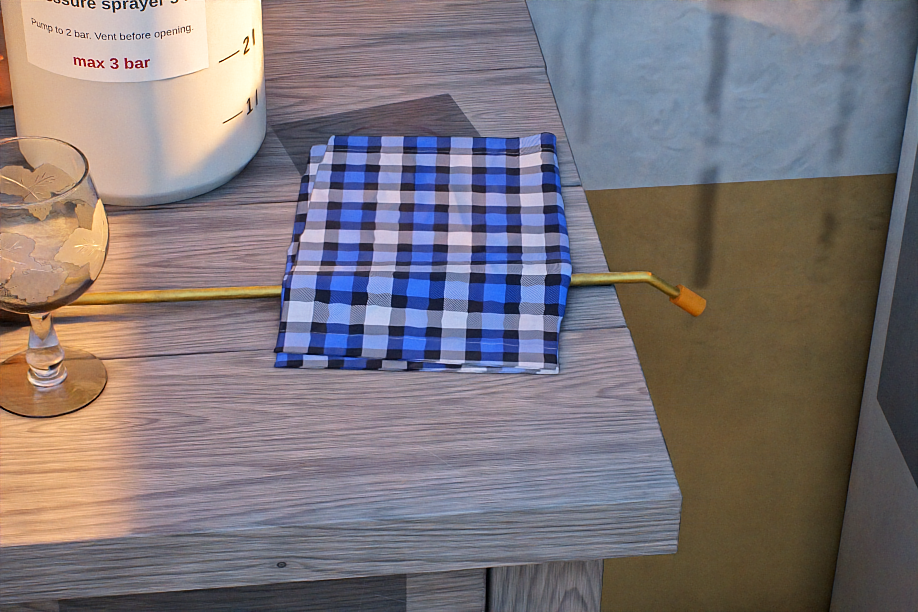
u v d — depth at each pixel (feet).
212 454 4.068
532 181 4.832
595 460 4.070
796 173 6.357
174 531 3.893
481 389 4.242
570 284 4.517
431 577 4.140
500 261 4.553
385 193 4.788
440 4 5.552
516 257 4.581
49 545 3.868
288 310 4.397
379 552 3.976
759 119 6.231
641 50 6.049
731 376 6.774
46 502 3.951
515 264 4.527
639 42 6.033
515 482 4.015
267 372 4.277
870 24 6.092
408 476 4.024
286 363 4.290
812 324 6.693
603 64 6.060
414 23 5.467
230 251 4.623
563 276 4.477
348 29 5.436
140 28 4.479
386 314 4.403
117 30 4.475
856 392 6.876
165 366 4.288
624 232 6.403
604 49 6.032
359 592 4.140
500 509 3.957
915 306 6.212
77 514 3.925
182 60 4.556
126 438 4.103
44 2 4.480
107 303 4.402
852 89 6.211
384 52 5.343
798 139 6.288
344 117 5.082
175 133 4.649
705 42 6.060
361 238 4.645
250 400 4.203
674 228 6.417
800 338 6.720
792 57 6.123
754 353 6.732
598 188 6.301
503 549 4.010
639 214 6.372
